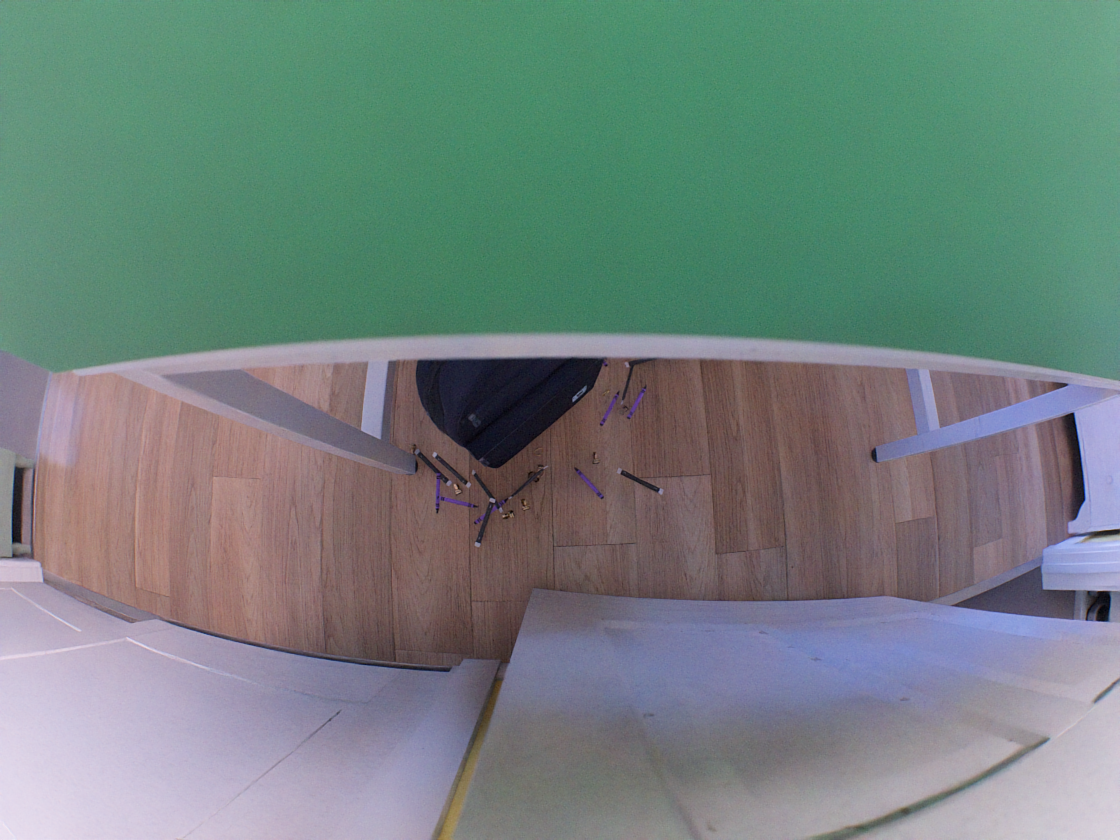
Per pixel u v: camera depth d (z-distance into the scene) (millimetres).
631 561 892
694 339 193
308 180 77
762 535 918
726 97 63
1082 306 108
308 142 67
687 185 89
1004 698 212
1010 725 168
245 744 373
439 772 383
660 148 78
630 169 84
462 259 117
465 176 84
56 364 139
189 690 462
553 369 732
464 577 864
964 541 936
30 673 224
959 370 254
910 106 55
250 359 215
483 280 129
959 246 95
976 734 185
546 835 141
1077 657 229
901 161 70
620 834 144
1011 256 93
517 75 60
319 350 188
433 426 934
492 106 66
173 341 144
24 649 263
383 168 78
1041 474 1006
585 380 836
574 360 740
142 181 59
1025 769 109
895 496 957
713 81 60
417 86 59
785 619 673
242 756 342
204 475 866
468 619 843
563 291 138
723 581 890
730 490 938
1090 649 230
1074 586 763
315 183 79
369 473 901
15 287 66
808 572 902
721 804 176
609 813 162
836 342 177
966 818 97
